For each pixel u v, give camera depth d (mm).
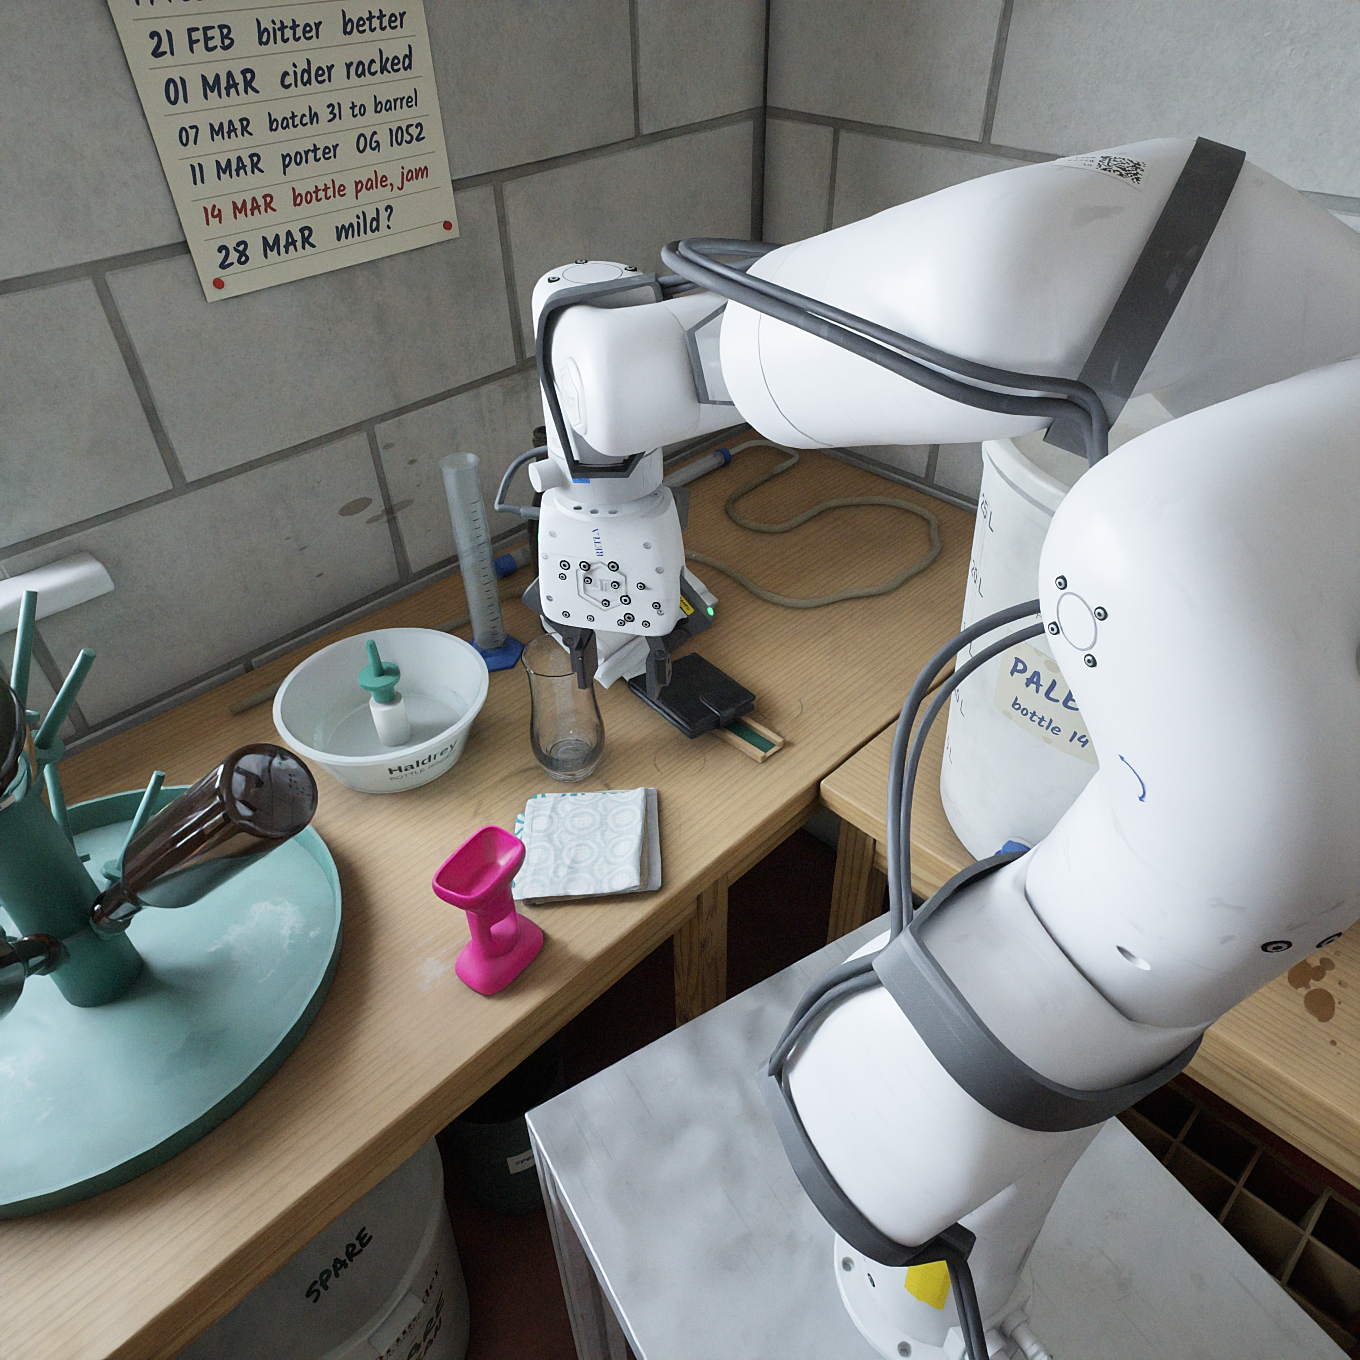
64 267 924
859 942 871
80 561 1023
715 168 1414
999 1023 348
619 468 637
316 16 974
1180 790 271
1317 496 255
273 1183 748
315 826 1015
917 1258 440
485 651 1200
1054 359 317
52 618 1047
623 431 539
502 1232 1579
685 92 1322
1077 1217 700
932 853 978
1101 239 313
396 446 1243
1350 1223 1365
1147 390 364
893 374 343
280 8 950
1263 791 256
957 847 981
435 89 1083
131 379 1001
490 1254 1556
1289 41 994
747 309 412
